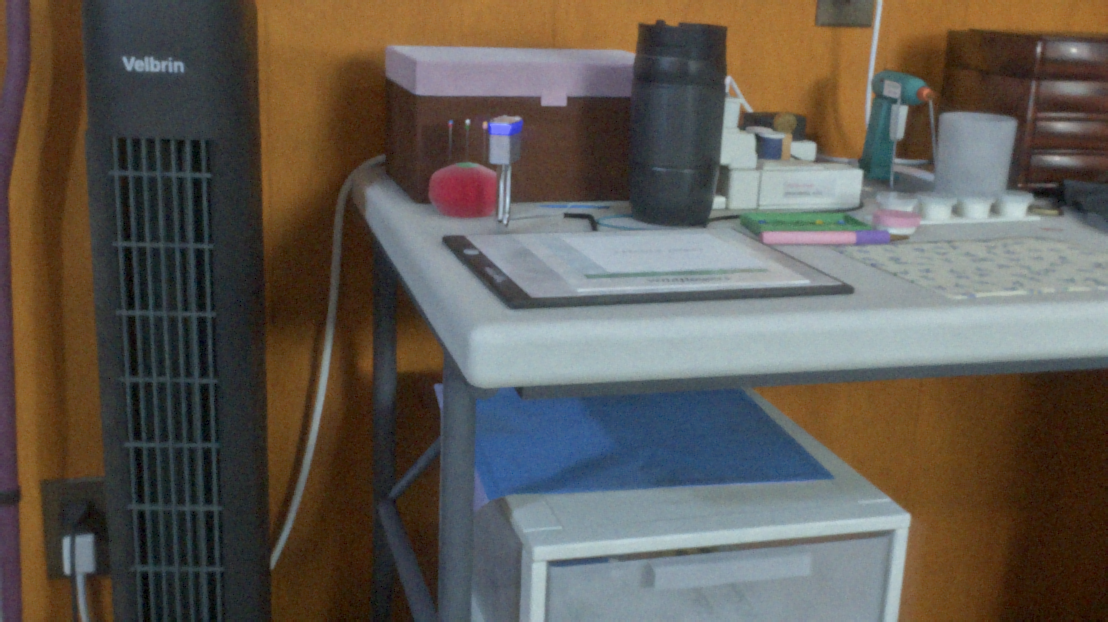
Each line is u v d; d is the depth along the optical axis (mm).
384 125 1339
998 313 869
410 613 1502
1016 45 1278
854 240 1040
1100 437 1709
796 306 847
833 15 1436
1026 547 1726
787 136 1318
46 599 1379
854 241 1040
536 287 841
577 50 1293
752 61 1431
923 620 1712
